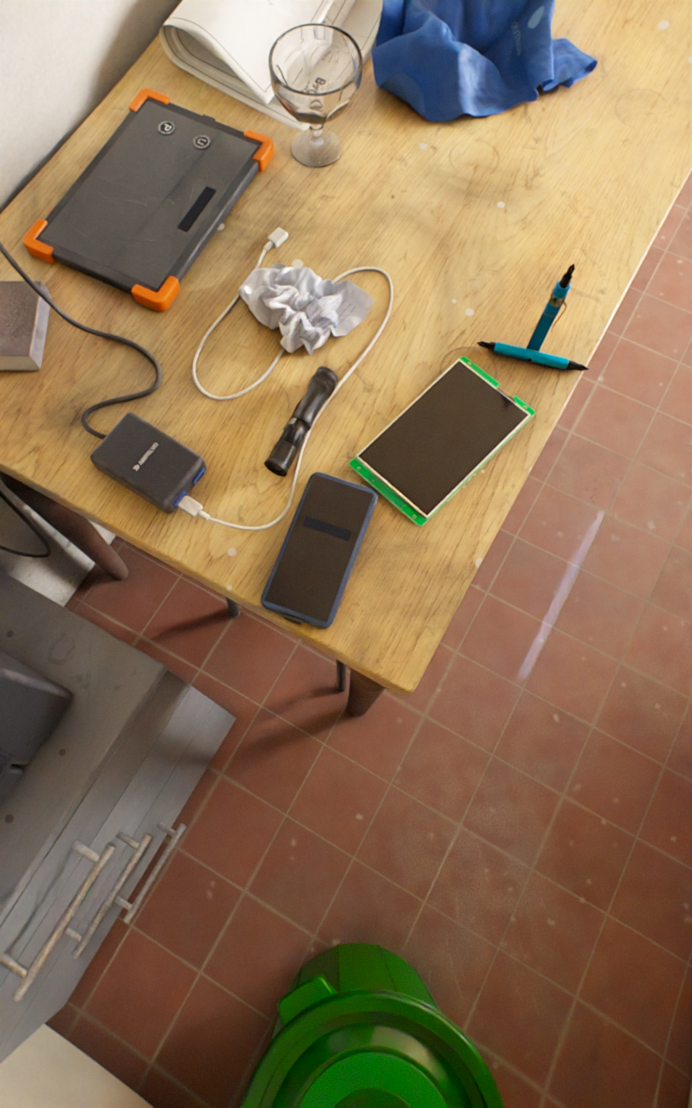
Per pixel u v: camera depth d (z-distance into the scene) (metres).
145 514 0.680
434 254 0.787
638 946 1.235
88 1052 1.179
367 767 1.330
